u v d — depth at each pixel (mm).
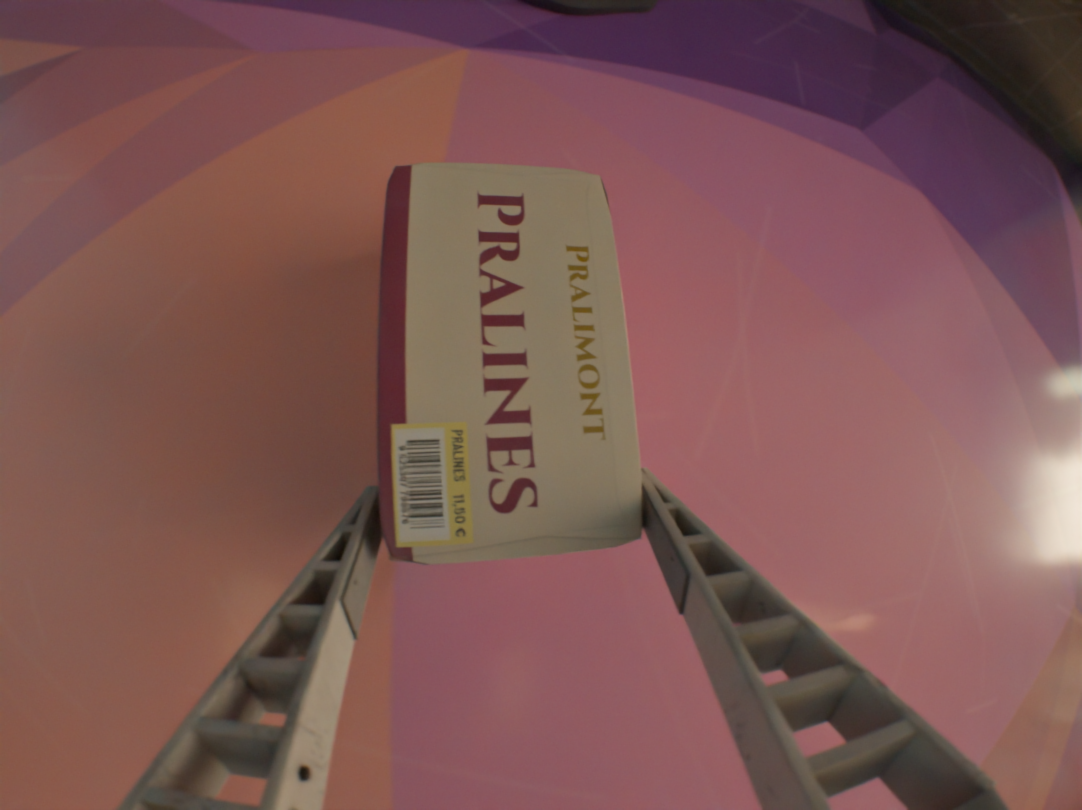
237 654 82
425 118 214
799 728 81
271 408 175
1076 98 370
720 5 289
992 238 313
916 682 213
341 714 158
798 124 273
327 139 201
